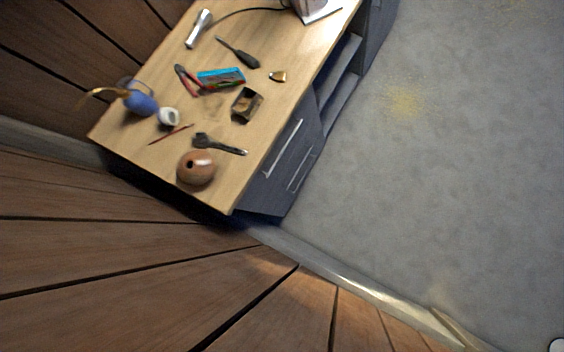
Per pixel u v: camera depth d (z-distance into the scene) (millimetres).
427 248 1657
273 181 1142
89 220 545
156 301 395
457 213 1709
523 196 1735
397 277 1615
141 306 368
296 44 976
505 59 1990
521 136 1838
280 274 853
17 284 300
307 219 1703
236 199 838
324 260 1351
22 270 323
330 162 1797
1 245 345
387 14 1656
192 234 790
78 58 806
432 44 2025
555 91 1922
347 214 1710
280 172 1172
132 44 932
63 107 831
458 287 1600
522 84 1938
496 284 1604
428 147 1821
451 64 1981
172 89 932
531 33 2046
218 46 975
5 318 253
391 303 1159
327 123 1762
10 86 701
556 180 1760
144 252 528
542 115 1876
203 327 393
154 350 307
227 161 866
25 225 412
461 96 1915
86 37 800
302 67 952
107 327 304
